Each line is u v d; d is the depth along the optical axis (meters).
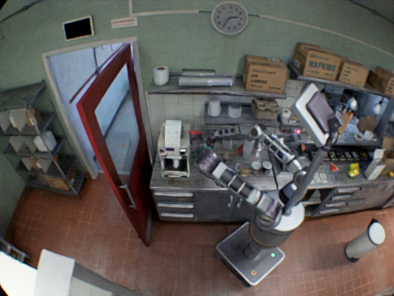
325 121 0.800
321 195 2.300
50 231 2.338
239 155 2.288
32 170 2.427
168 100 2.111
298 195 1.174
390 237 2.194
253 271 1.917
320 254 2.238
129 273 2.100
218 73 1.887
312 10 1.371
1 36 1.333
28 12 1.248
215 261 2.274
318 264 2.137
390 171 2.018
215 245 2.428
